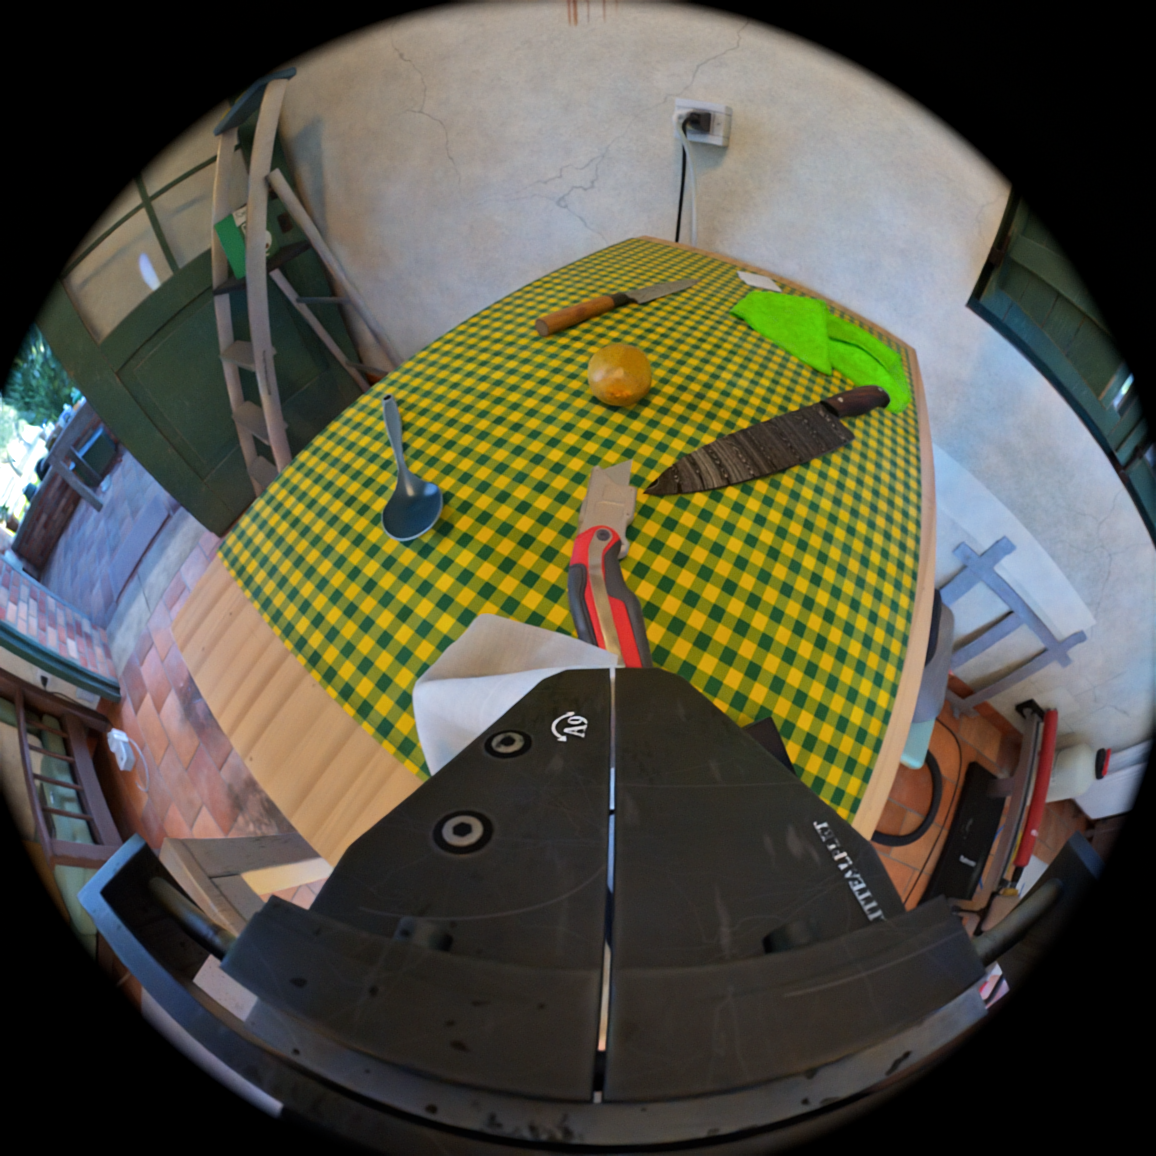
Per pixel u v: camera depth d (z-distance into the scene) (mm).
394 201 647
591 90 279
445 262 805
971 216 146
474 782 57
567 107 327
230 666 209
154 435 762
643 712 74
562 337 336
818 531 239
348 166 540
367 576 233
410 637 216
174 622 224
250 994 86
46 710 510
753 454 260
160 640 1063
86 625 920
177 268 475
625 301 358
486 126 400
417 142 457
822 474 261
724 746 61
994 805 674
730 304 378
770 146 269
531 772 59
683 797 51
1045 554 417
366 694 202
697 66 173
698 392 297
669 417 283
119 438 675
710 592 223
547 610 221
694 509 247
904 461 272
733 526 241
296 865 224
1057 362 192
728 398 295
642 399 292
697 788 52
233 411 939
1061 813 563
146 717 923
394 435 273
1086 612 356
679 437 274
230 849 173
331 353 1218
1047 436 289
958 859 630
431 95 321
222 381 902
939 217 194
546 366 314
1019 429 338
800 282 463
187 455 937
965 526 568
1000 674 710
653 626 215
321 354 1193
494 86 296
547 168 474
